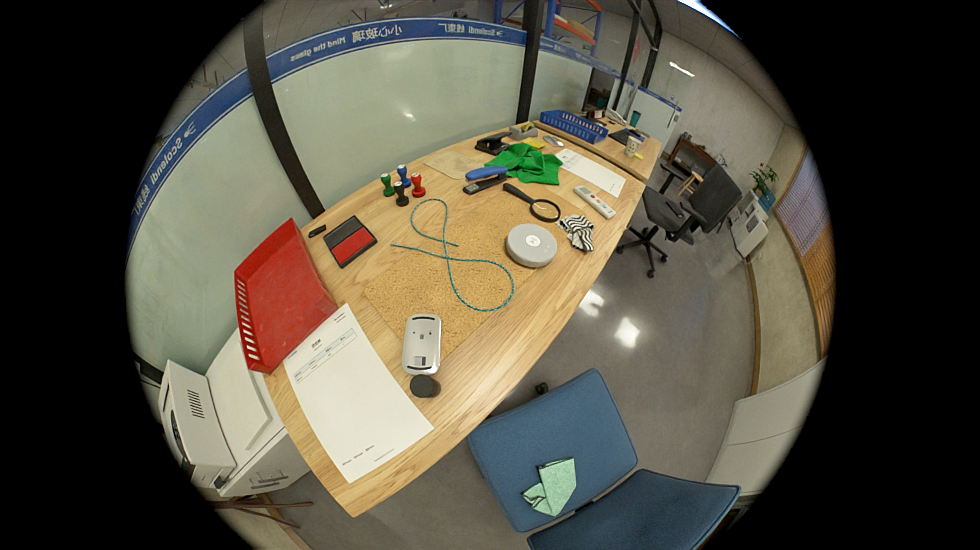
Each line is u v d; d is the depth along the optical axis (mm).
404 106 540
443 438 279
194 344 255
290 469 392
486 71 618
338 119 417
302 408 269
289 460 361
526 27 496
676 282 1340
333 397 293
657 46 1321
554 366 1028
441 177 621
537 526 322
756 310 1142
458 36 411
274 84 191
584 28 793
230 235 327
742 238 1606
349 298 399
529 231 461
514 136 791
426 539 481
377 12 2003
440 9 2779
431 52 426
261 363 283
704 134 2034
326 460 225
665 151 3069
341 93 361
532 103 950
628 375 984
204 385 239
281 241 451
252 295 375
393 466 244
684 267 1435
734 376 847
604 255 484
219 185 227
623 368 1008
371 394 307
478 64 569
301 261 438
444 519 574
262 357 298
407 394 314
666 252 1509
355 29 217
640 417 843
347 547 316
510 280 431
